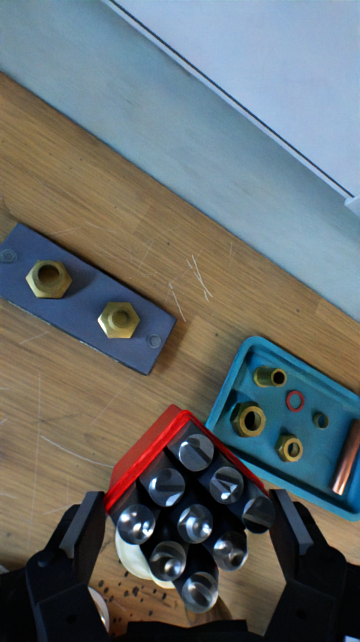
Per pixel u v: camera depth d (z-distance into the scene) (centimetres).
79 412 32.0
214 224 39.7
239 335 38.7
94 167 35.8
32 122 34.3
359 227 30.8
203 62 19.7
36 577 10.2
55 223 33.7
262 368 38.2
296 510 13.6
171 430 15.4
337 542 39.2
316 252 36.9
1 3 27.5
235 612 34.2
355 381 43.4
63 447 31.1
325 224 32.5
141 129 32.8
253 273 40.5
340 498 39.7
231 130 28.0
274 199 32.7
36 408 30.8
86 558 12.5
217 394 36.8
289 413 39.0
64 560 10.9
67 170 34.8
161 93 28.0
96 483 31.6
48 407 31.1
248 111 21.1
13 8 27.4
